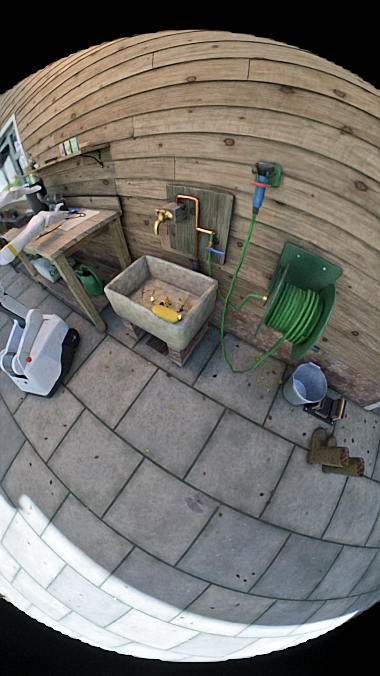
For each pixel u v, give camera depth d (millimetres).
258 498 960
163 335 1085
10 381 1311
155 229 794
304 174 459
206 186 713
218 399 1310
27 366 1002
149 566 702
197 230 899
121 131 569
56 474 979
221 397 1318
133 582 612
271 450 1121
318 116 244
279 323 687
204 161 608
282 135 374
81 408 1247
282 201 597
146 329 1164
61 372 1266
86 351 1489
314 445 1073
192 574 680
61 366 1257
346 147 285
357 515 776
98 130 581
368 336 801
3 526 623
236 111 361
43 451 1051
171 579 651
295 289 653
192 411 1267
